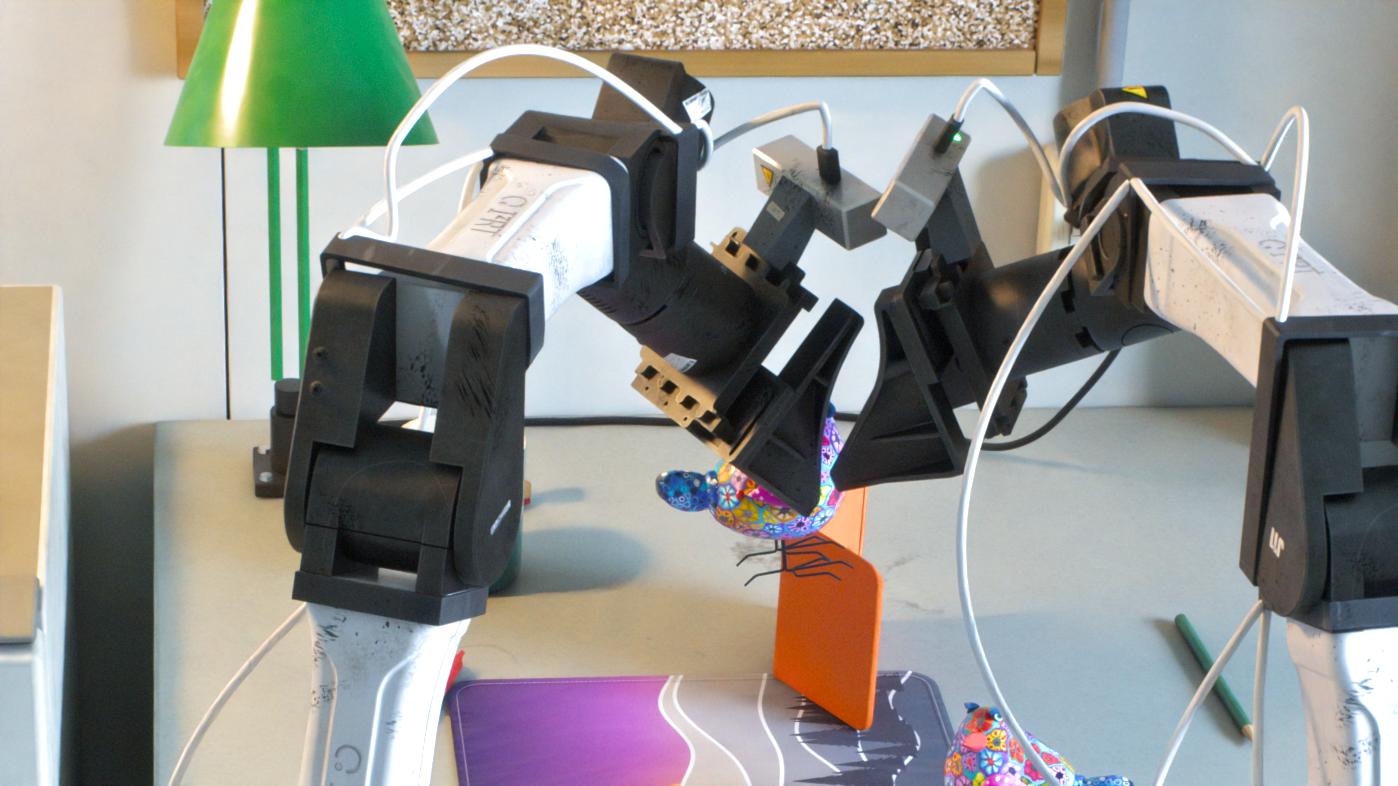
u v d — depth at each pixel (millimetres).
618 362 2695
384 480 1727
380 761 1746
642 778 2279
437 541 1722
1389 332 1715
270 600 2453
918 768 2301
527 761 2291
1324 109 2659
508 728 2324
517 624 2438
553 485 2606
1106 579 2519
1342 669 1728
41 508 2283
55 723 2271
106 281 2624
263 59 2095
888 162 2644
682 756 2303
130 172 2588
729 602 2473
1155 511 2606
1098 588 2508
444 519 1720
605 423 2687
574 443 2662
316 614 1744
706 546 2538
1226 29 2623
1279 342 1703
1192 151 2664
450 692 2358
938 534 2565
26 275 2616
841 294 2688
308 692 2355
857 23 2578
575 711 2344
